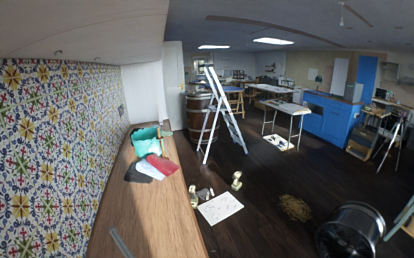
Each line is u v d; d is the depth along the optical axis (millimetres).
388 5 799
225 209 1532
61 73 365
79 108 488
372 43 2429
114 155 825
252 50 8085
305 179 1832
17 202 154
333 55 4383
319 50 4897
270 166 2177
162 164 686
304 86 6138
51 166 290
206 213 1494
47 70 292
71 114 427
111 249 345
